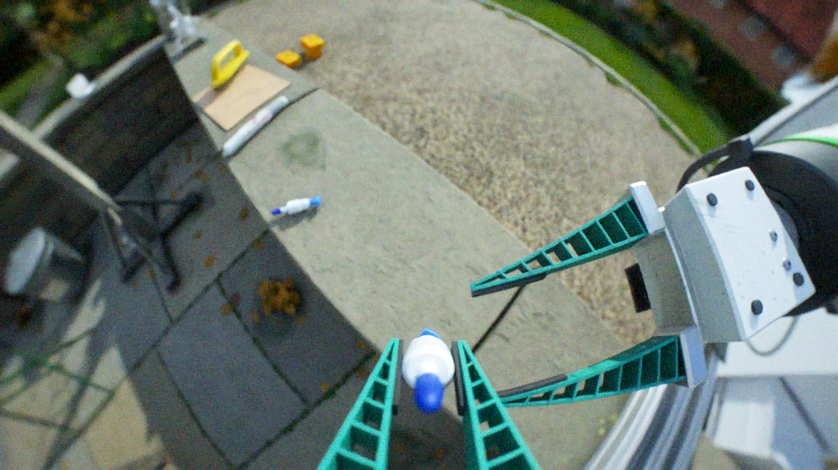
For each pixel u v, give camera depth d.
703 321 0.059
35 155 0.245
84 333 0.528
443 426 0.687
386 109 1.117
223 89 0.469
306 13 1.712
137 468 0.335
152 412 0.530
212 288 0.801
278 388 0.689
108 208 0.533
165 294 0.751
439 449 0.647
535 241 0.894
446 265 0.347
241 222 0.928
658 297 0.091
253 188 0.372
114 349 0.590
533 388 0.080
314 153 0.409
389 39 1.463
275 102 0.430
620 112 1.460
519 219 0.928
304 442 0.616
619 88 1.689
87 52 1.094
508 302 0.333
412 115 1.112
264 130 0.427
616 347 0.306
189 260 0.830
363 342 0.793
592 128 1.270
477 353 0.302
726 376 0.517
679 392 0.228
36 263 0.410
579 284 0.834
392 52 1.374
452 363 0.079
